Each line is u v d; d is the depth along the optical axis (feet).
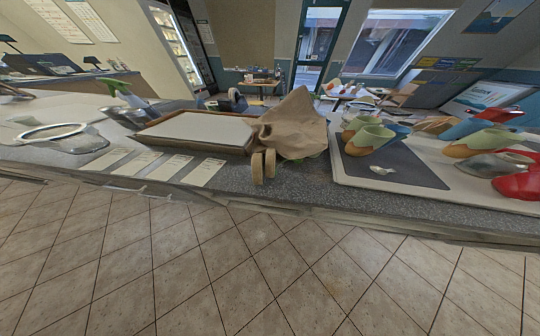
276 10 7.757
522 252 1.681
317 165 1.182
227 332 1.910
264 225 3.120
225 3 7.783
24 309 2.023
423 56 8.619
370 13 7.455
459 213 0.850
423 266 2.592
